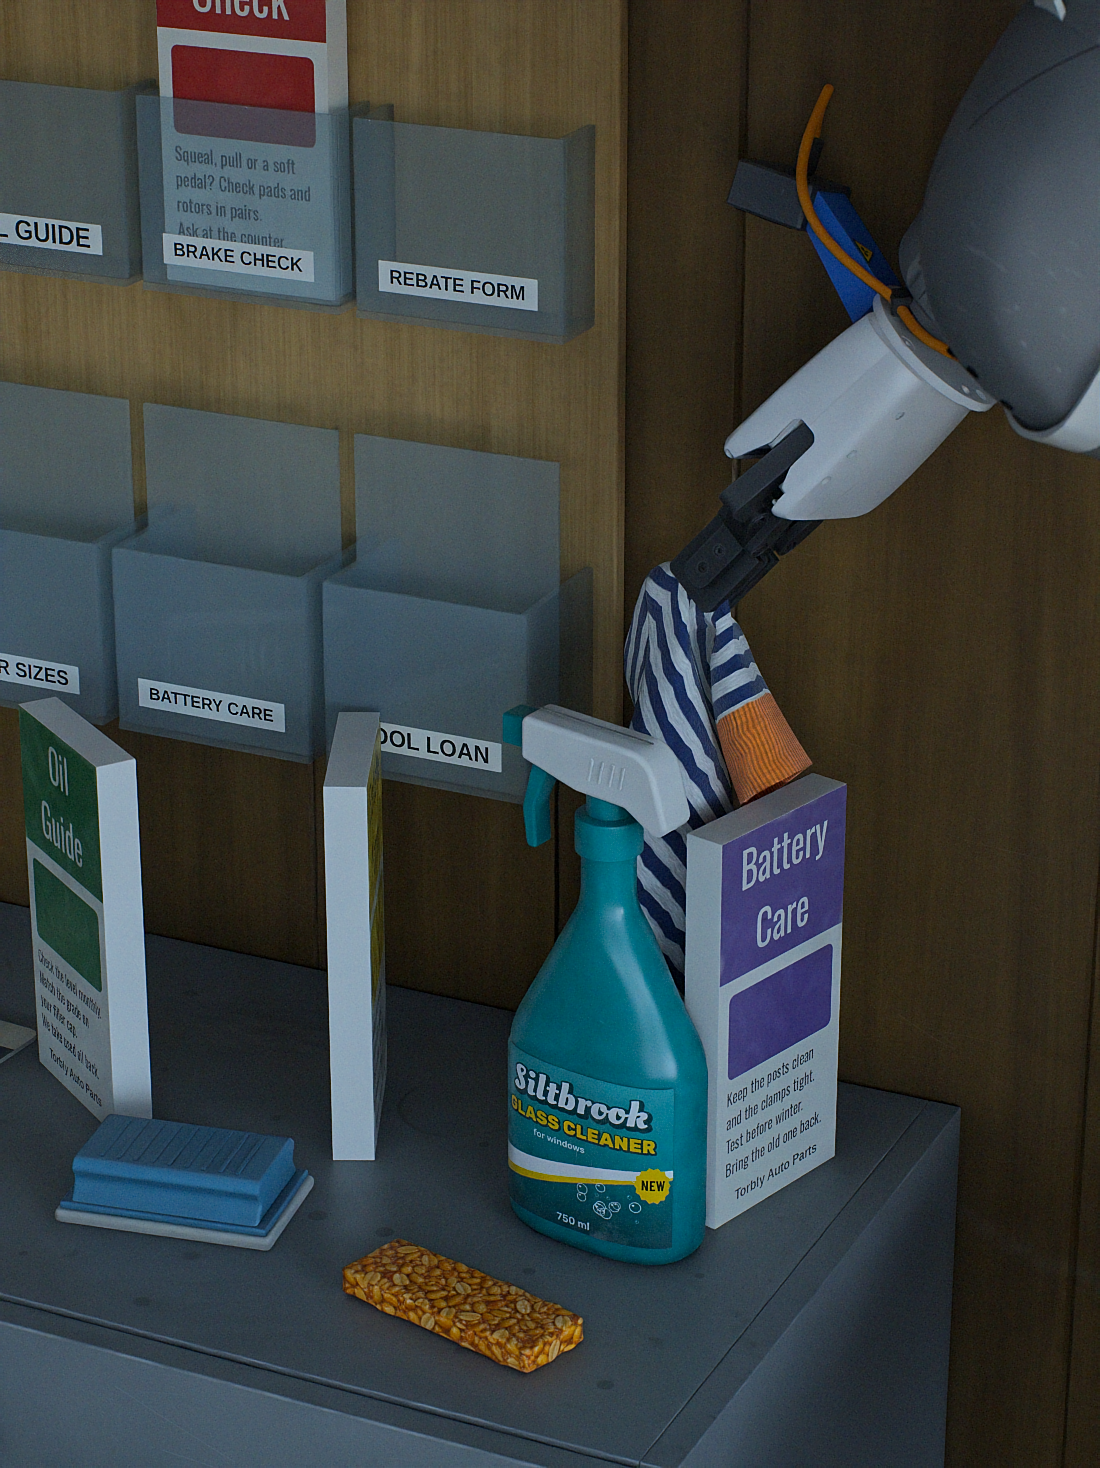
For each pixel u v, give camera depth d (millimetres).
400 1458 1660
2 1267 1784
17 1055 1993
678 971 1824
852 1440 1856
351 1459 1674
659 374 1868
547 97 1828
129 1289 1764
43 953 1947
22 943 2125
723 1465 1678
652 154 1827
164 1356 1712
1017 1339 1976
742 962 1776
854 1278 1814
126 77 1931
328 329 1931
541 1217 1803
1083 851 1857
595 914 1739
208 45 1870
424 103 1859
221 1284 1769
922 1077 1945
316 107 1855
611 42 1802
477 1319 1711
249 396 1967
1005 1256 1961
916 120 1760
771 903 1783
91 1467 1747
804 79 1778
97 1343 1722
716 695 1767
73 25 1934
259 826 2079
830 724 1895
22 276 2004
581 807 1739
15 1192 1853
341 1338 1723
